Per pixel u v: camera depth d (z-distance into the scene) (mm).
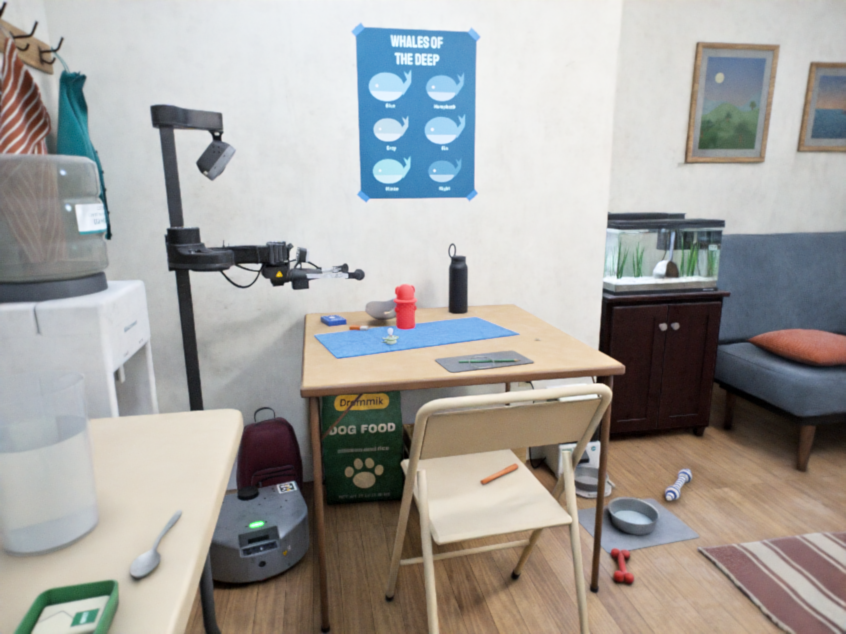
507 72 2129
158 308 2085
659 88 3047
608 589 1695
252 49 1951
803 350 2345
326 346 1687
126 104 1918
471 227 2238
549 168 2244
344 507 2143
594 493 2184
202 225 2049
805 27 3125
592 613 1600
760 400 2523
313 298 2184
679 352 2574
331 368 1491
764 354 2575
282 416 2268
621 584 1716
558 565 1804
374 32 2010
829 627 1539
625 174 3122
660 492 2232
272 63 1972
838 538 1917
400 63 2050
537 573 1767
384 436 2116
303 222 2113
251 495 1904
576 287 2382
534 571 1776
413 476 1207
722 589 1693
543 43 2130
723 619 1577
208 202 2035
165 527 743
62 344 1156
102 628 556
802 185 3344
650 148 3115
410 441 2171
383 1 1994
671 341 2545
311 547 1905
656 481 2315
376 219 2161
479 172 2195
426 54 2060
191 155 1990
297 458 2159
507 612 1606
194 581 677
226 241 2077
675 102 3082
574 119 2218
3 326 1128
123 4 1852
